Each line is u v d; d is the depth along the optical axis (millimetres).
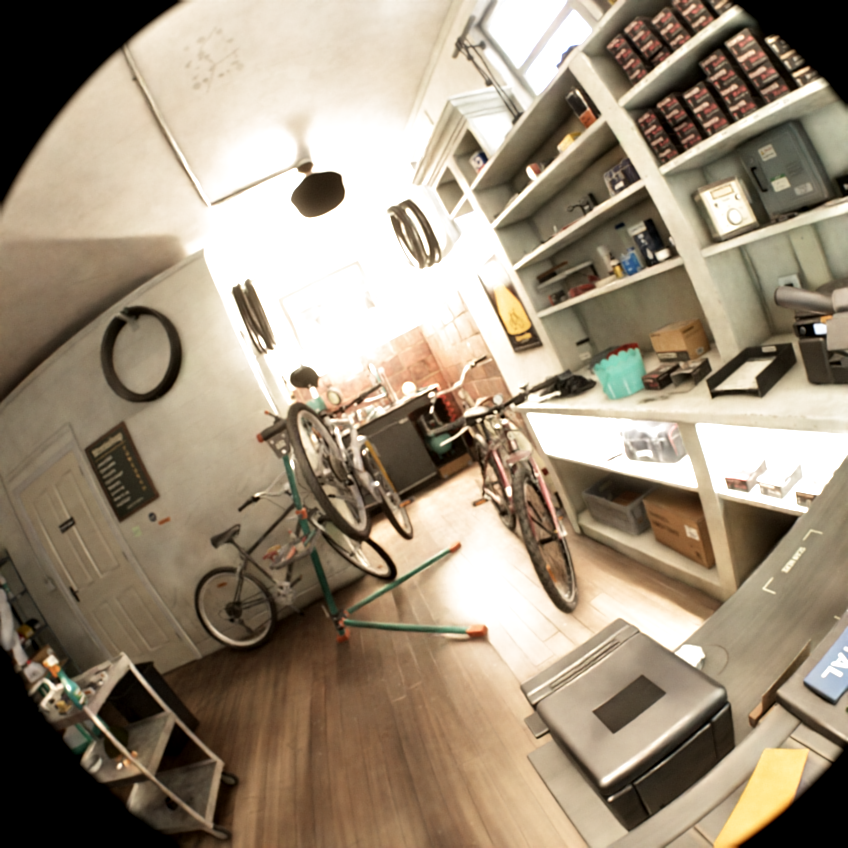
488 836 883
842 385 714
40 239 1474
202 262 2859
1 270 1364
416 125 2775
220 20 1022
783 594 459
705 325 1563
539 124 1541
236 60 1334
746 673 389
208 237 2942
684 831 184
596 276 1894
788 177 826
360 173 3349
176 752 1671
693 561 1540
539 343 2781
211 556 2985
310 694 1998
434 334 4966
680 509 1536
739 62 611
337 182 2641
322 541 3211
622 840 202
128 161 1524
